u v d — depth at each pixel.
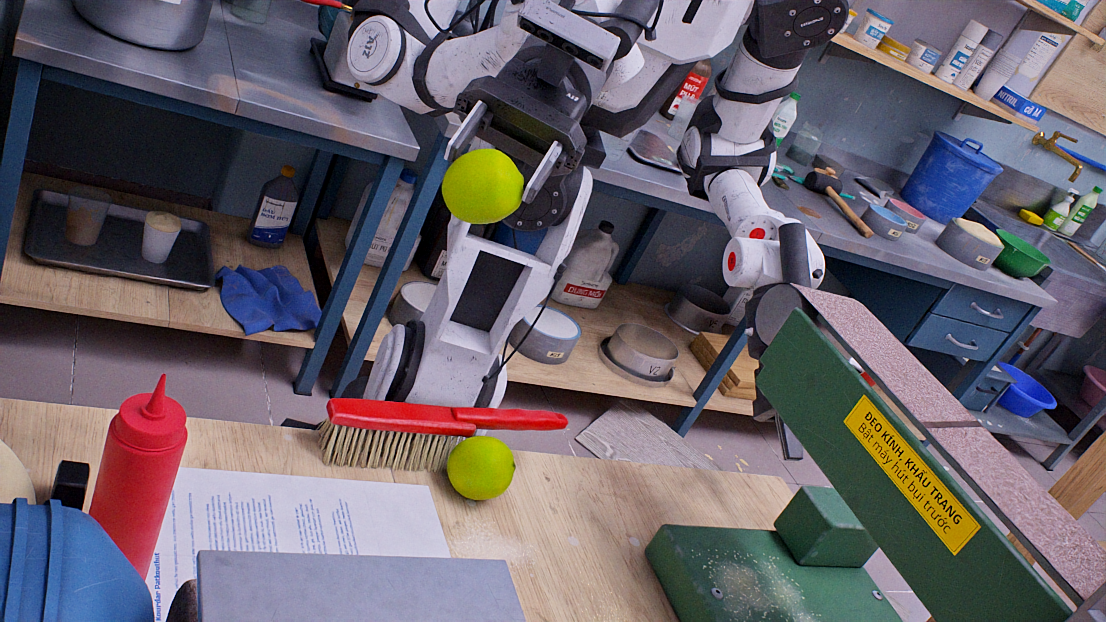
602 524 1.059
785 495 1.287
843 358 0.886
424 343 1.407
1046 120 3.557
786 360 0.944
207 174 2.578
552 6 0.809
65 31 1.691
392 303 2.508
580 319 2.914
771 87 1.298
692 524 1.135
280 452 0.930
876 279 3.127
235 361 2.285
